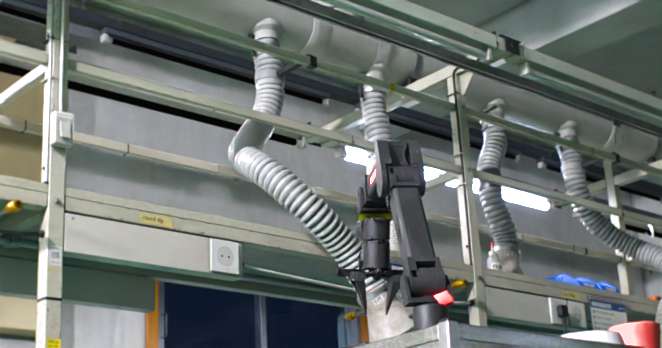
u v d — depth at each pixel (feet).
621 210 13.440
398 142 7.345
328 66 10.784
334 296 11.763
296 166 22.698
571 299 12.252
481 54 11.278
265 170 9.686
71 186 19.121
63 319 18.324
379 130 11.960
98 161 19.619
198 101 9.600
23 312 17.378
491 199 12.822
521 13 21.300
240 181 21.618
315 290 10.789
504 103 13.462
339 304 11.825
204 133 21.363
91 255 8.456
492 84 13.336
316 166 23.068
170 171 20.585
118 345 18.860
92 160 19.543
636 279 29.632
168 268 8.916
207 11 10.843
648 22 20.112
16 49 8.561
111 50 20.471
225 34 10.021
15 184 8.203
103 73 9.030
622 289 15.436
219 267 9.168
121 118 20.196
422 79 12.360
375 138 11.945
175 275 10.516
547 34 20.725
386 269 8.047
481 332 6.170
